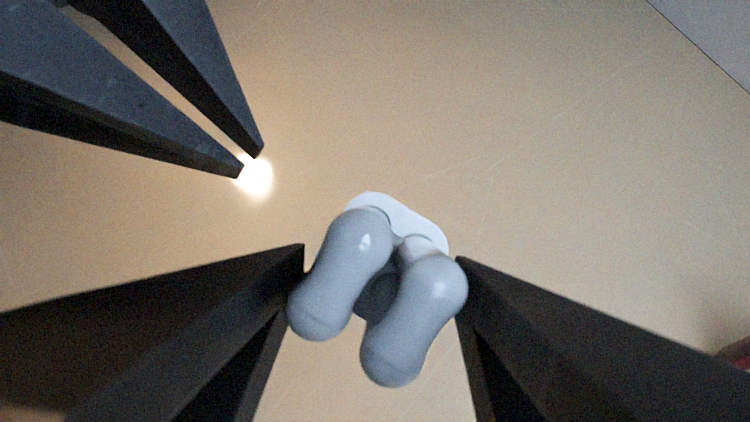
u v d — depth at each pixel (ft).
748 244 1.768
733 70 2.113
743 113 2.043
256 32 2.338
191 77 0.399
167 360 0.174
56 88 0.325
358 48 2.273
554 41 2.263
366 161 1.977
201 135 0.383
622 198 1.869
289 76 2.202
